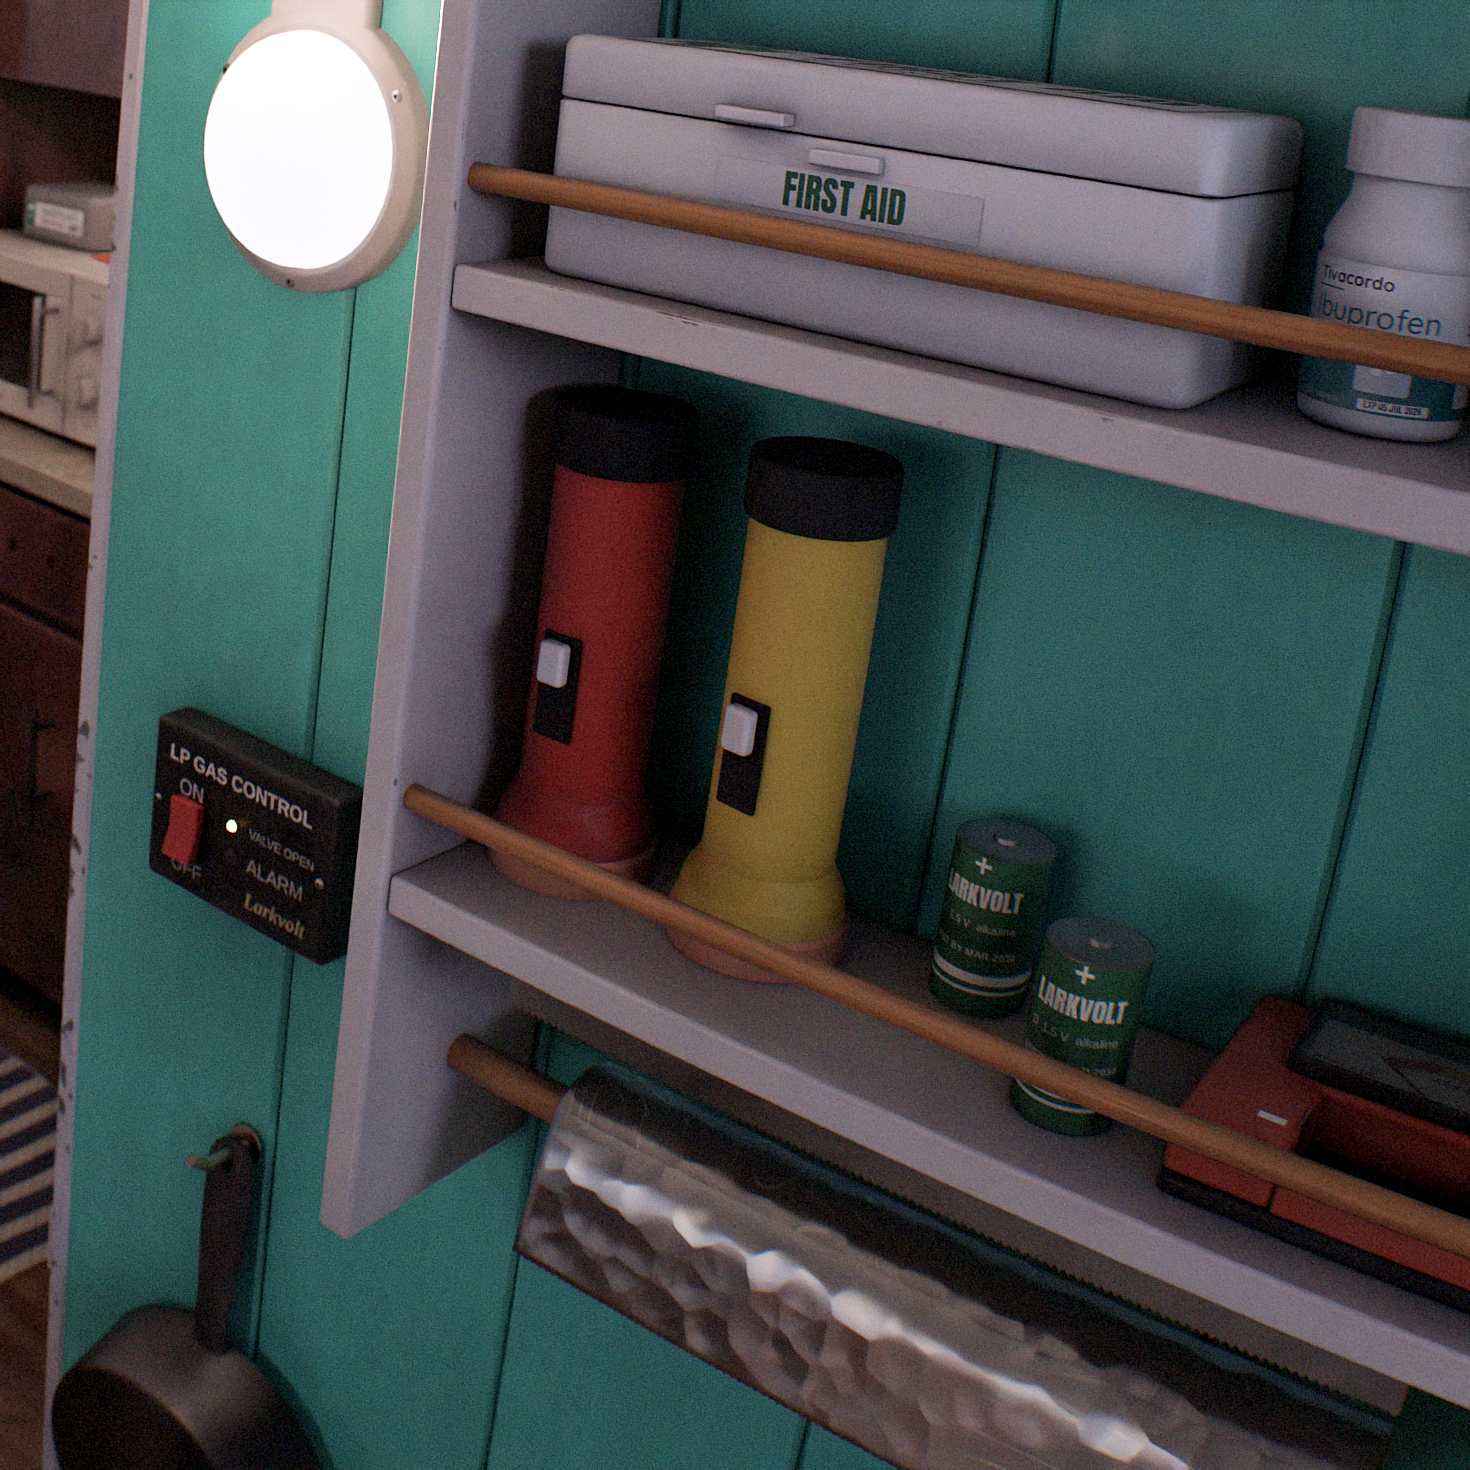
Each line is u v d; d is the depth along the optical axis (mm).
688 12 711
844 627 607
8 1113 2505
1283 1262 464
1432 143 473
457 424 660
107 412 940
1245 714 573
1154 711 594
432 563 662
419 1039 704
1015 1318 550
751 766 615
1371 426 482
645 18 709
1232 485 470
